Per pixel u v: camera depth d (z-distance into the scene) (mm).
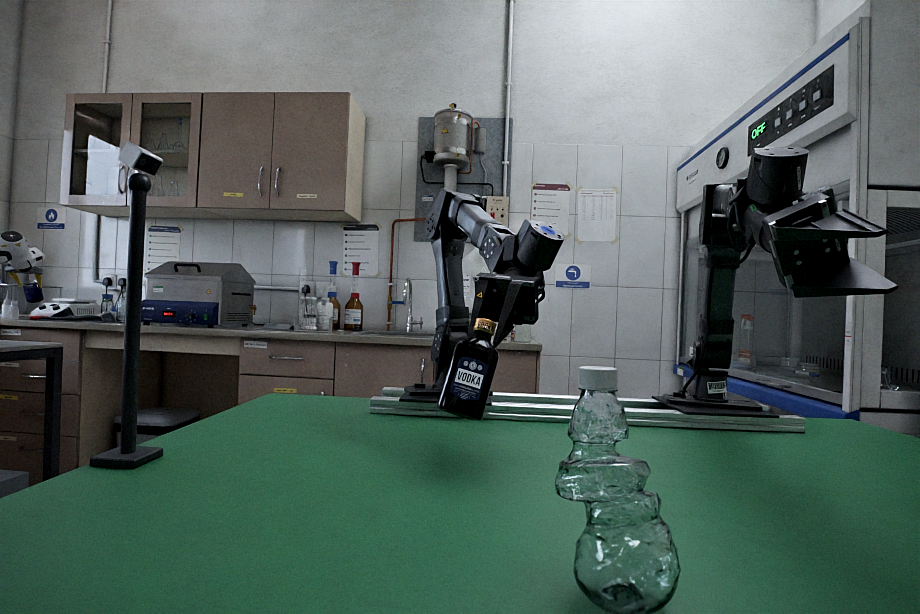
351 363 2136
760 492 605
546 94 2700
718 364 993
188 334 2161
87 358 2277
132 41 2880
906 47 1318
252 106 2487
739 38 2626
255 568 385
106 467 596
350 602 346
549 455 737
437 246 1058
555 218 2689
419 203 2739
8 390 2264
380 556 414
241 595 348
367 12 2776
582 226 2679
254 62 2823
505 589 372
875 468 723
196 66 2848
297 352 2154
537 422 961
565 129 2691
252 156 2485
